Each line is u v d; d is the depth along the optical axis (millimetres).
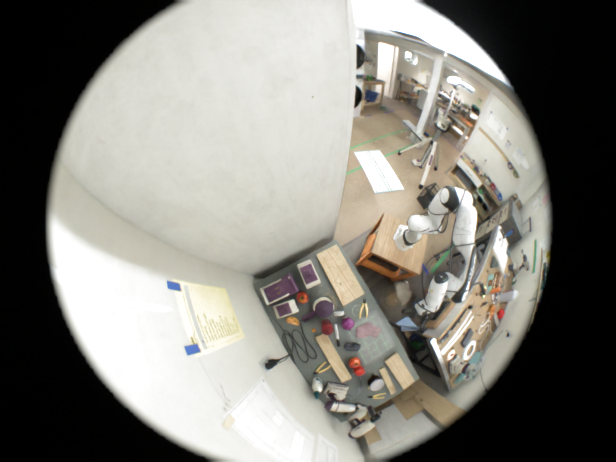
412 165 2072
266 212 490
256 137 271
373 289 1418
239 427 102
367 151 2296
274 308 759
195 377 163
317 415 336
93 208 107
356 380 533
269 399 274
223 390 191
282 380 429
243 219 459
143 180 191
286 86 205
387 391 437
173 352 168
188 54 81
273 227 587
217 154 256
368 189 1960
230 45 102
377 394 439
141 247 241
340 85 236
